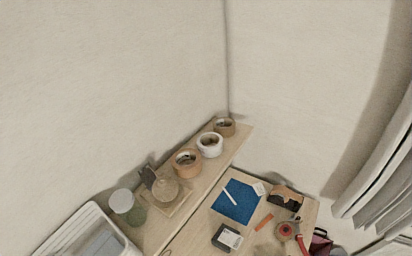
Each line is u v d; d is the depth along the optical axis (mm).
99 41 308
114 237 384
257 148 1057
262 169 1140
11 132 195
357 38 440
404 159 425
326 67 577
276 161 1027
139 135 506
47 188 281
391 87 441
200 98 728
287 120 828
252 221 897
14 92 185
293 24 555
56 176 300
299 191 1053
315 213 872
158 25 428
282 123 855
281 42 627
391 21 321
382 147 452
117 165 460
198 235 855
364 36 419
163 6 412
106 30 311
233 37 731
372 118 554
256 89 831
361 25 403
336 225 1015
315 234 1158
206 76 716
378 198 548
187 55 576
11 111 188
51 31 209
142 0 351
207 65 697
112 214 463
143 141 527
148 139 543
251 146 1077
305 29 540
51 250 288
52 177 291
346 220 932
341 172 787
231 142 708
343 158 740
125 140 464
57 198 307
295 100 744
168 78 538
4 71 156
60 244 304
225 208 982
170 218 456
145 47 422
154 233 418
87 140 359
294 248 733
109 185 448
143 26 389
